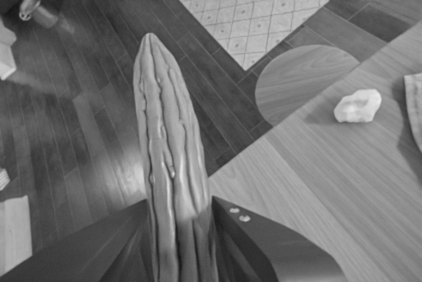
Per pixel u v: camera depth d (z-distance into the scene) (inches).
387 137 13.84
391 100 14.35
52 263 2.67
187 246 4.27
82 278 2.55
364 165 13.82
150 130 4.80
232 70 55.13
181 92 5.34
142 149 4.92
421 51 14.64
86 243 3.08
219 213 4.69
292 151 15.55
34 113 82.33
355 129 14.55
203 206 4.60
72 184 64.53
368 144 14.06
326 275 2.55
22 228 64.37
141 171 56.65
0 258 58.28
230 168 16.92
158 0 75.17
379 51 15.50
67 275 2.45
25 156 76.37
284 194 14.95
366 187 13.48
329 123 15.21
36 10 90.54
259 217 3.87
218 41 59.49
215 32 60.87
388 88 14.61
